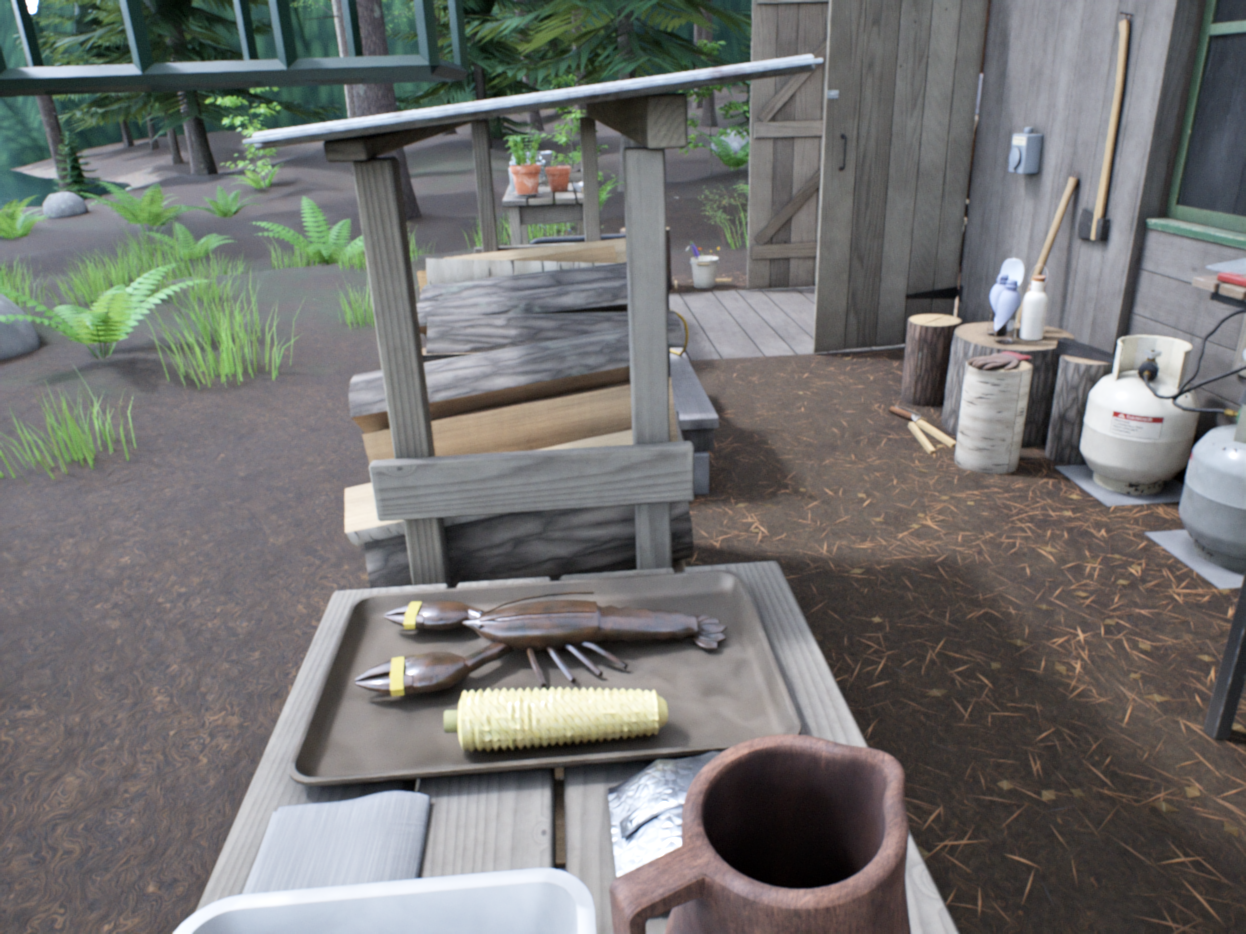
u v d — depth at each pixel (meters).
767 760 0.472
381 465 0.976
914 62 3.978
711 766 0.460
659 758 0.708
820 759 0.466
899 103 4.032
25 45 0.158
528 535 1.105
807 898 0.384
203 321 5.117
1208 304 2.785
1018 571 2.414
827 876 0.502
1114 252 3.175
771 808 0.489
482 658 0.816
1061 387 3.018
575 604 0.846
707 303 5.571
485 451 1.180
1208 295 2.783
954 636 2.142
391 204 0.889
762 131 5.469
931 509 2.781
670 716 0.764
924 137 4.114
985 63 4.024
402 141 1.059
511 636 0.828
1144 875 1.485
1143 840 1.553
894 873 0.396
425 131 1.259
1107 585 2.332
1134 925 1.398
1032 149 3.601
